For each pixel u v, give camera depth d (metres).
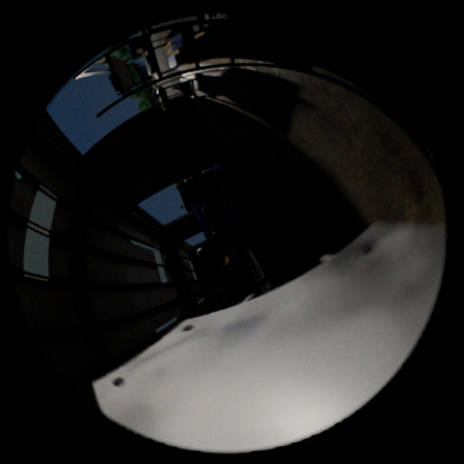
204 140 4.130
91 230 3.382
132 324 3.670
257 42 0.299
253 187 2.486
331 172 0.807
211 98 1.828
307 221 1.425
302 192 1.289
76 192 2.713
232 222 3.191
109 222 4.608
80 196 2.662
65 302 1.412
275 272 3.281
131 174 4.689
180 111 3.247
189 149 4.433
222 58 0.552
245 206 3.559
